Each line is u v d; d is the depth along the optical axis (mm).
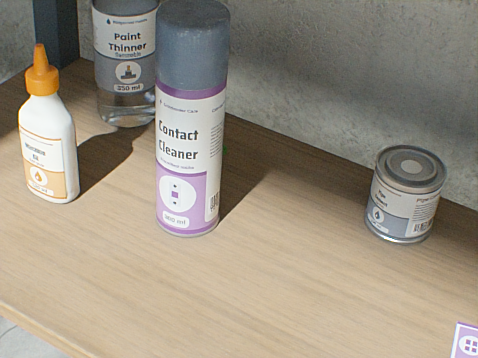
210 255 670
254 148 790
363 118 825
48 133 657
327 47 802
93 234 680
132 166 756
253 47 851
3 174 735
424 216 676
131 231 686
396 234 686
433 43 737
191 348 591
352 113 829
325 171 768
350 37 782
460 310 636
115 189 728
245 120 826
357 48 784
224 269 658
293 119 875
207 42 570
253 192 737
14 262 648
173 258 664
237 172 759
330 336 608
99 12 728
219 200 689
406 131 805
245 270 658
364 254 681
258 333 606
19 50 1057
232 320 615
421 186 660
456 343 607
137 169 753
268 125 898
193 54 573
